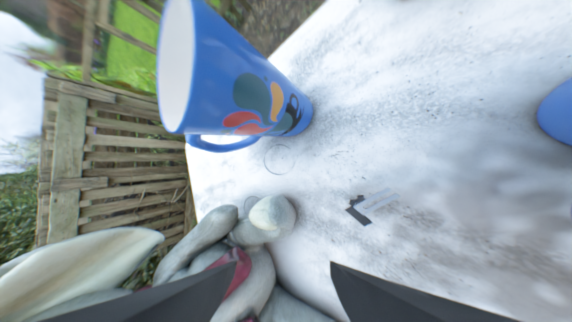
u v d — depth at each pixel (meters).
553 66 0.069
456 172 0.087
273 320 0.124
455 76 0.088
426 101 0.096
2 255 1.695
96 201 1.461
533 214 0.071
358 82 0.122
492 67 0.080
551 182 0.069
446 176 0.089
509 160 0.076
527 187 0.072
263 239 0.133
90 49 0.959
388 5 0.111
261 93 0.075
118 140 1.092
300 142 0.155
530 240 0.071
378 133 0.112
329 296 0.130
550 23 0.070
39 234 0.859
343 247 0.125
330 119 0.135
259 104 0.078
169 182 1.384
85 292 0.106
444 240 0.089
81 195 0.971
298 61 0.160
